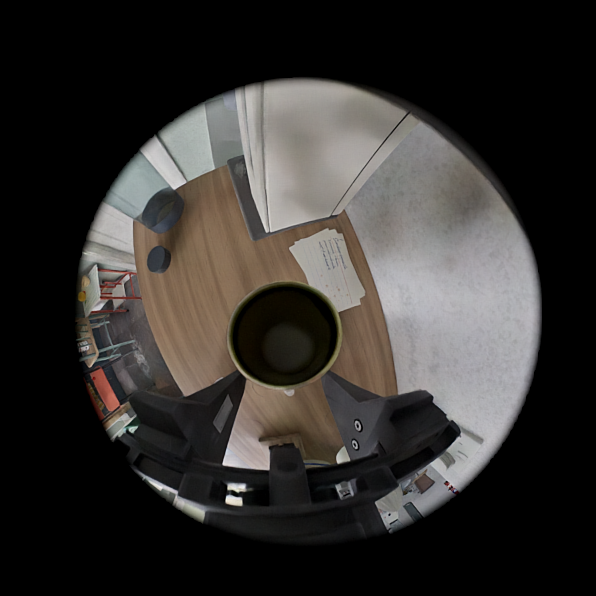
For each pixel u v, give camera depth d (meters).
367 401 0.062
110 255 0.428
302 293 0.131
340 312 0.239
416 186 0.098
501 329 0.065
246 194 0.176
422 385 0.205
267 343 0.151
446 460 0.116
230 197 0.186
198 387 0.199
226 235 0.193
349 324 0.244
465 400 0.114
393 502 0.107
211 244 0.189
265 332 0.151
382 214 0.164
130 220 0.422
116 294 0.601
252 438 0.225
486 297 0.077
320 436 0.255
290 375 0.124
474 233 0.068
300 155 0.071
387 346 0.266
